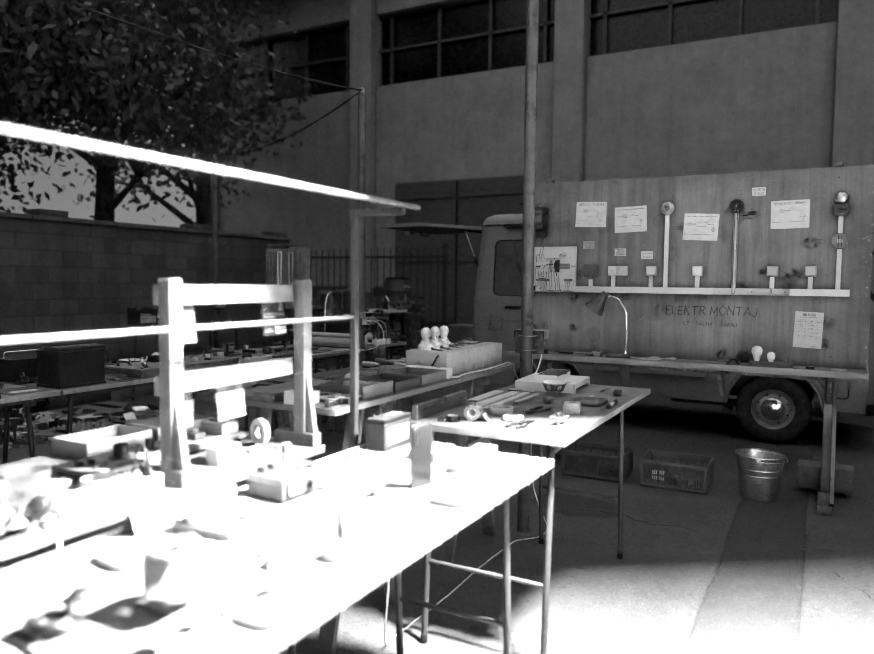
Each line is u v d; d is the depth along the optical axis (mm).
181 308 1734
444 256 11196
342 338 5790
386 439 2108
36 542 1386
